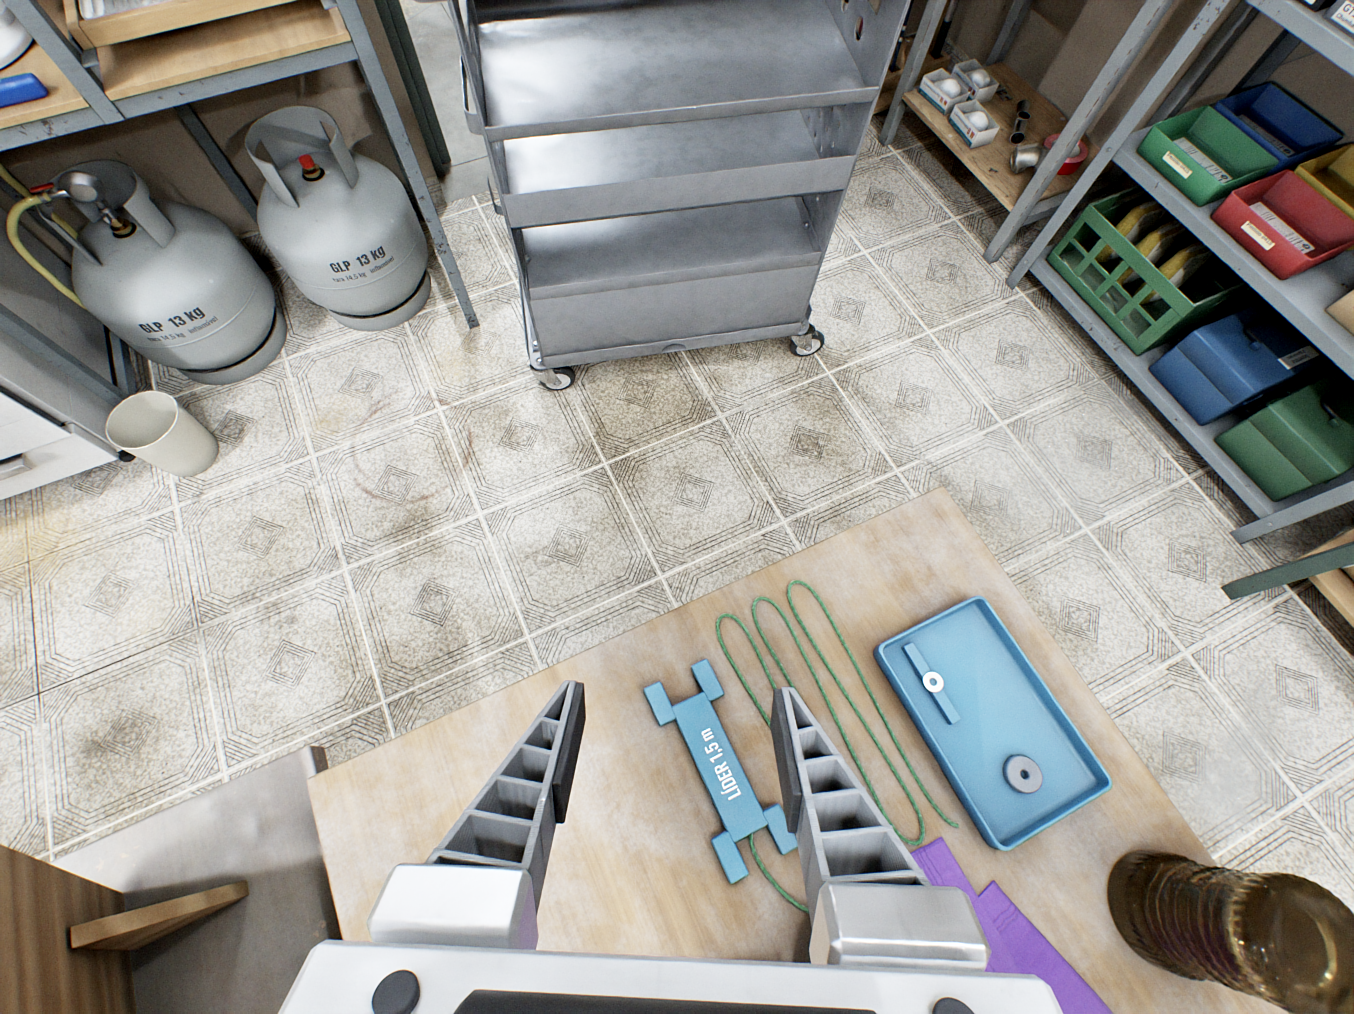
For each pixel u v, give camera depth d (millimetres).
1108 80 1363
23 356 1291
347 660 1368
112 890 477
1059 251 1663
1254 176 1304
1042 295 1808
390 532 1490
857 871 123
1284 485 1390
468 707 514
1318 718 1343
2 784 1262
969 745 503
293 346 1705
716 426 1619
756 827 474
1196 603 1443
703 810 485
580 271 1357
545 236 1397
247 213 1698
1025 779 487
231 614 1407
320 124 1424
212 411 1619
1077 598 1444
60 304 1488
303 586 1435
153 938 479
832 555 571
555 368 1557
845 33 1102
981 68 1868
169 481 1537
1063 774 495
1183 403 1520
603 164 1276
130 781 1267
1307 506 1337
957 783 479
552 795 132
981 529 1511
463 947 92
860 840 119
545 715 148
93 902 421
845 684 525
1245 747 1317
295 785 543
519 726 508
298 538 1481
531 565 1461
